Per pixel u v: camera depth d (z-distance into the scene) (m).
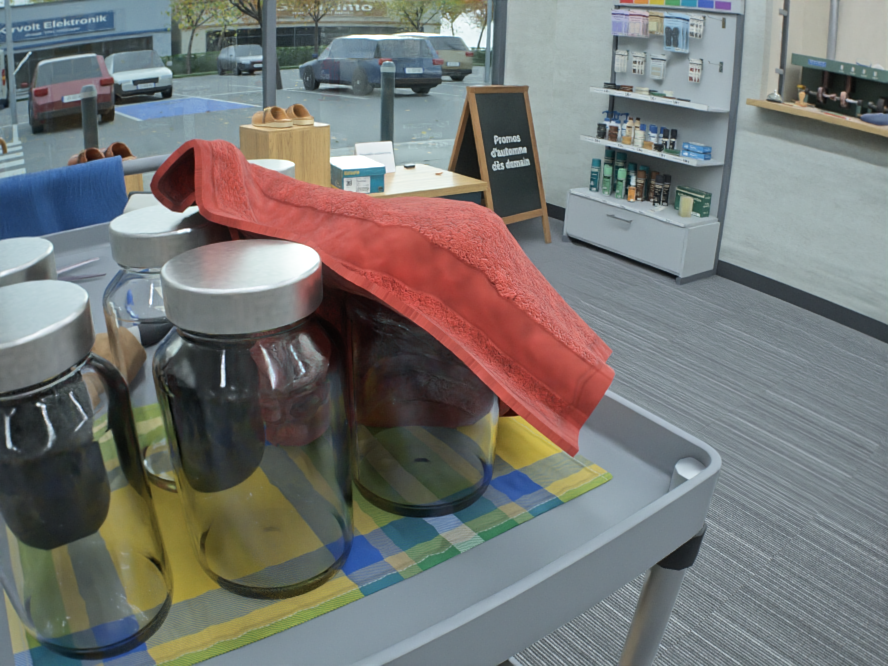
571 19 3.852
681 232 3.221
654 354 2.548
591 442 0.423
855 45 5.413
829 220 2.855
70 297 0.222
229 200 0.317
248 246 0.278
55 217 0.766
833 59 5.568
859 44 5.374
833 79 5.605
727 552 1.517
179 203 0.324
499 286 0.287
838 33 5.522
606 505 0.364
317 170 2.849
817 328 2.852
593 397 0.282
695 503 0.341
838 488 1.732
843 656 1.165
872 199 2.634
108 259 0.738
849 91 5.467
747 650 1.221
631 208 3.439
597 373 0.282
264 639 0.267
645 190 3.611
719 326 2.828
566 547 0.332
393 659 0.230
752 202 3.198
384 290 0.274
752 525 1.607
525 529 0.345
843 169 2.723
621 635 1.290
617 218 3.488
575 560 0.282
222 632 0.267
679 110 3.384
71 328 0.206
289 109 2.804
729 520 1.631
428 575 0.312
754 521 1.621
